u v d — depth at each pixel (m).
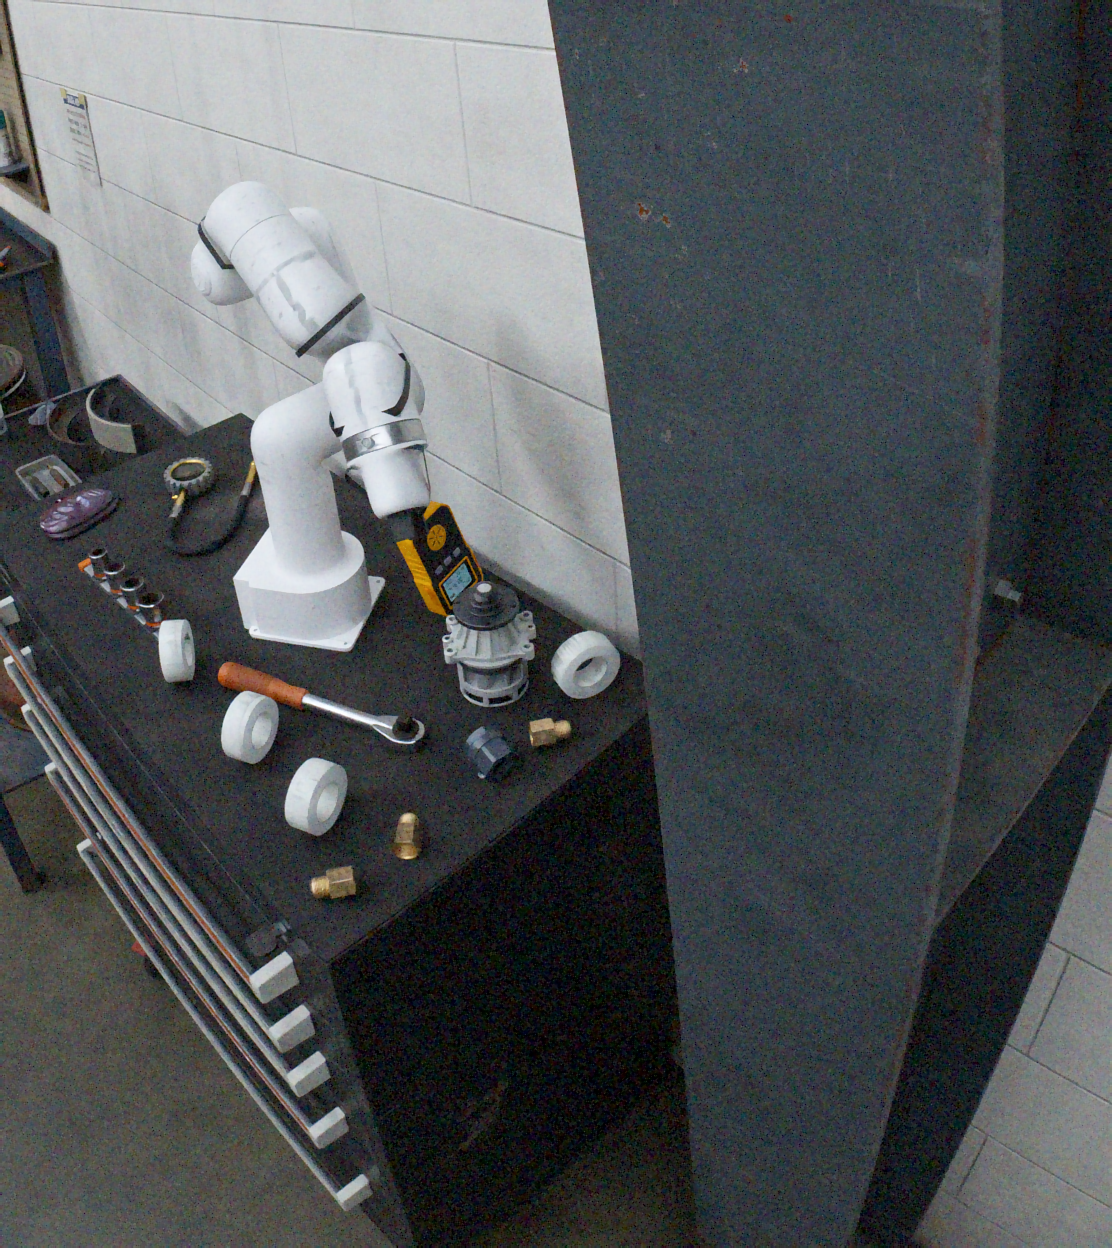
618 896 1.020
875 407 0.392
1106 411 0.645
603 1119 1.133
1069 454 0.673
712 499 0.490
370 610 1.191
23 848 1.793
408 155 1.335
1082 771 0.698
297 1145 1.016
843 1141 0.595
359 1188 0.953
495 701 1.031
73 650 1.167
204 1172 1.247
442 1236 0.951
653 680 0.587
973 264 0.337
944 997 0.849
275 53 1.551
